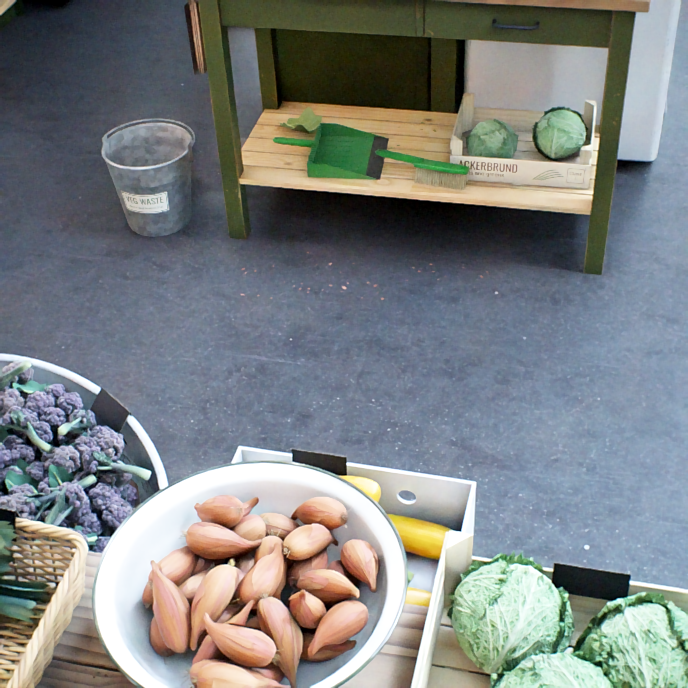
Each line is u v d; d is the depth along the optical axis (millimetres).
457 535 1378
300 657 1292
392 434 2759
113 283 3295
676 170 3638
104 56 4487
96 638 1439
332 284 3243
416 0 2823
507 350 2984
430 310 3130
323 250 3376
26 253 3436
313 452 1842
